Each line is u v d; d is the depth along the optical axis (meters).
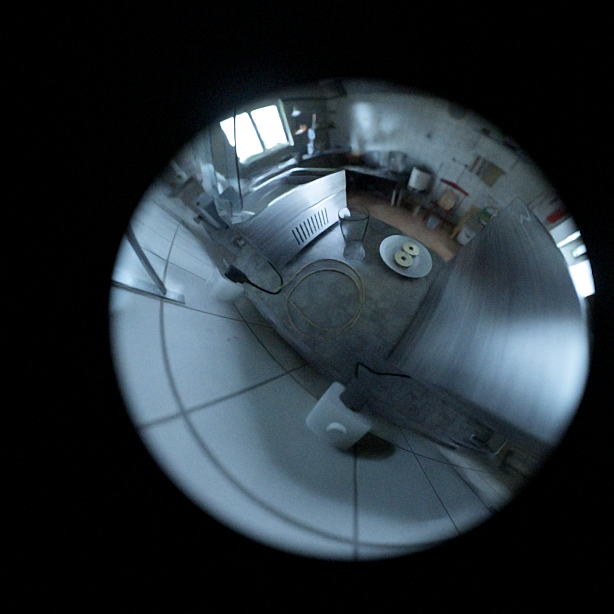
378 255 0.388
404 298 0.352
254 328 0.201
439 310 0.200
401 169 1.079
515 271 0.057
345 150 1.117
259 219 0.190
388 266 0.378
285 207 0.219
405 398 0.289
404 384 0.298
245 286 0.323
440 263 0.384
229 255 0.583
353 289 0.360
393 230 0.420
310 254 0.394
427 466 0.101
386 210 1.691
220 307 0.146
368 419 0.115
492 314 0.076
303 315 0.336
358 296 0.355
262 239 0.235
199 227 0.360
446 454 0.153
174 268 0.074
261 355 0.153
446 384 0.088
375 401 0.267
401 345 0.277
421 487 0.057
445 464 0.112
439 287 0.265
